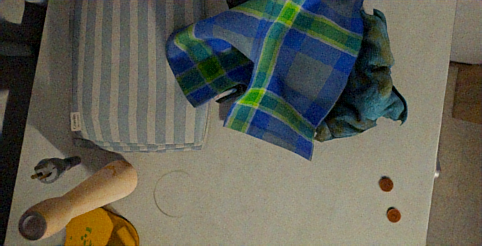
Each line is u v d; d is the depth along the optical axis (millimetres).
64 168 423
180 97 433
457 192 1718
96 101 428
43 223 315
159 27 431
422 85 468
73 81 436
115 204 464
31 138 469
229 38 381
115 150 448
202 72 431
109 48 432
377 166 464
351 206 462
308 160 465
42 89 472
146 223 463
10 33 491
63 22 476
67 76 472
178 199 464
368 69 429
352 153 465
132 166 465
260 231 461
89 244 458
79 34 438
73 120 430
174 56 426
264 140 464
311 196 463
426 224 460
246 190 464
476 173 1721
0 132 499
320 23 418
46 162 413
